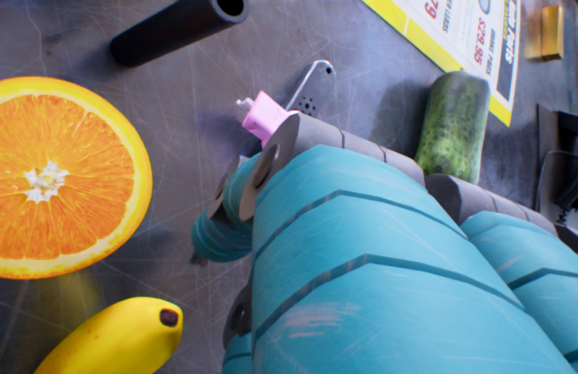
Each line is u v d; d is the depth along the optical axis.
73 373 0.167
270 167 0.086
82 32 0.205
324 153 0.074
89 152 0.164
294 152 0.078
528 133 0.642
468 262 0.052
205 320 0.251
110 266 0.213
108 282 0.213
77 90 0.161
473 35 0.498
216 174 0.257
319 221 0.055
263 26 0.284
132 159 0.176
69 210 0.159
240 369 0.156
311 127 0.083
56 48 0.196
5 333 0.181
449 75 0.406
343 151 0.076
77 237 0.161
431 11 0.432
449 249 0.053
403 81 0.402
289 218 0.061
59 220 0.157
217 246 0.157
